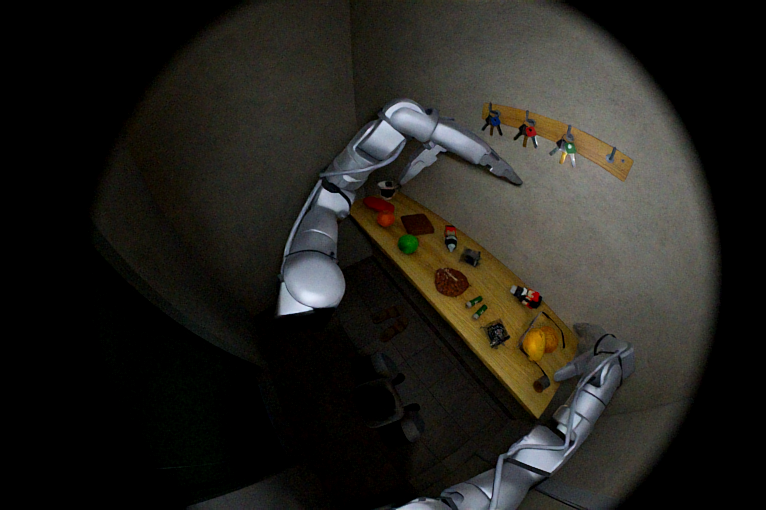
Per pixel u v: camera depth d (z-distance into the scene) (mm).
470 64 202
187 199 424
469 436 753
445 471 598
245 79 248
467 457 650
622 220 145
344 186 242
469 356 966
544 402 238
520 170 315
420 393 984
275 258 1082
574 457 165
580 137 141
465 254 489
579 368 161
